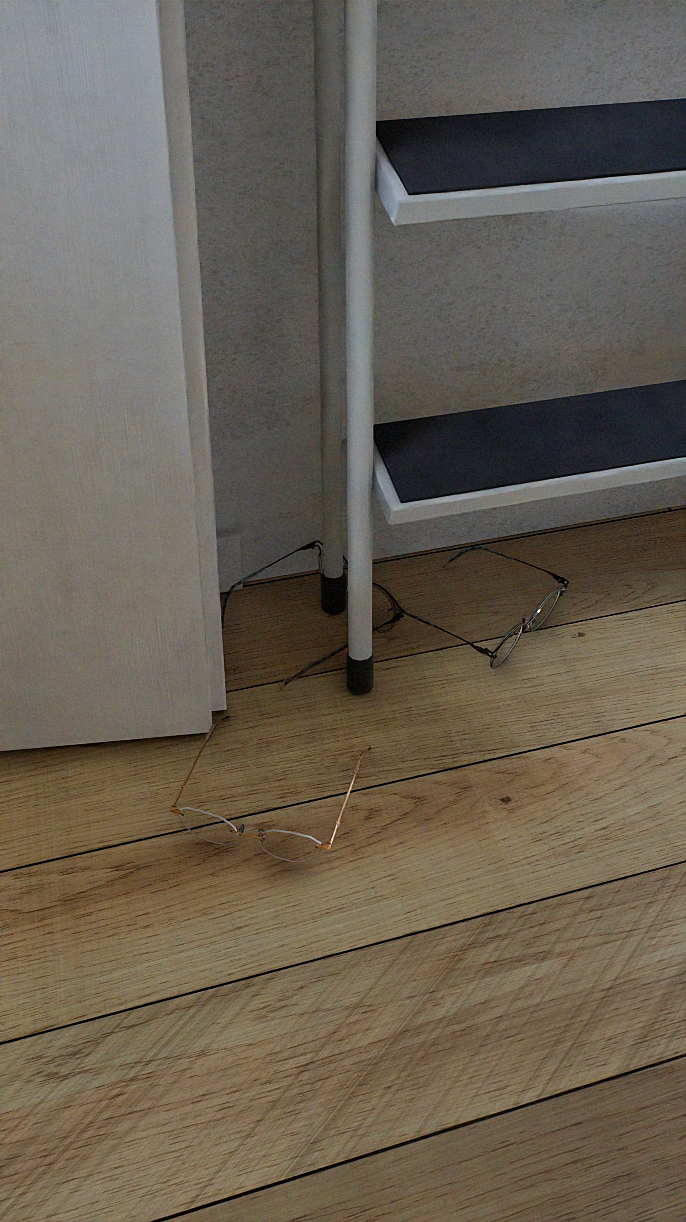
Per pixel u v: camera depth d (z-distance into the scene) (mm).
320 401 928
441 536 1174
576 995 794
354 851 884
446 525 1166
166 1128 715
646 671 1049
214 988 791
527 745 974
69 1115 720
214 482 1040
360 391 839
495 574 1154
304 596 1118
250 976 800
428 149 764
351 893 854
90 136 622
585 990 797
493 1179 698
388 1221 677
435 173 748
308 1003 784
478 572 1156
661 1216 684
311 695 1013
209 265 900
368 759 957
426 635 1080
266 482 1058
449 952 817
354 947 819
